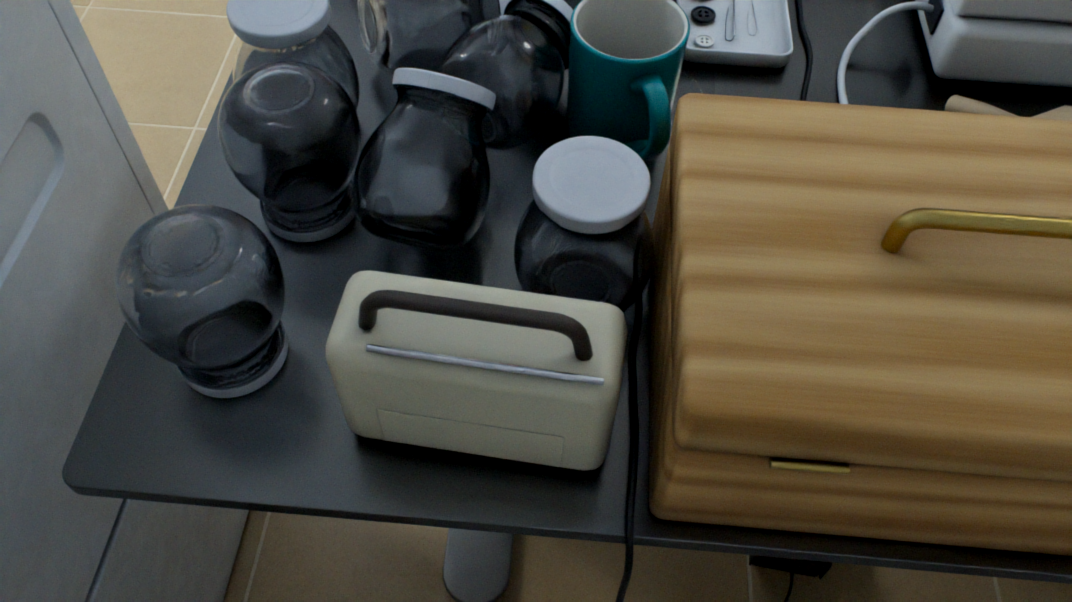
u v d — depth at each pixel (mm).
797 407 389
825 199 461
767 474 428
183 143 1649
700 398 391
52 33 679
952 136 490
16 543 686
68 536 761
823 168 474
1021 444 384
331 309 566
